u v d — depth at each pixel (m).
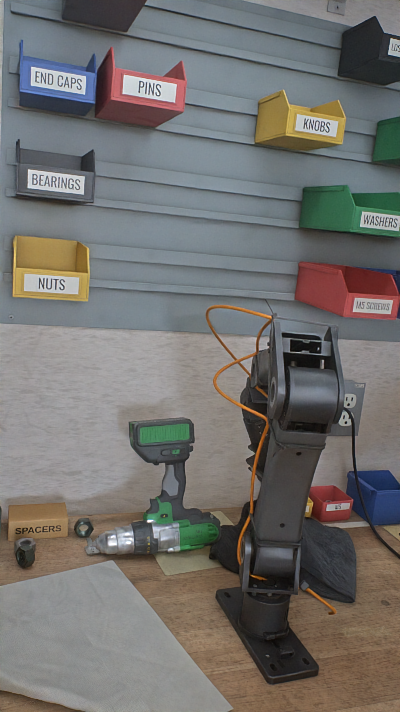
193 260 1.080
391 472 1.337
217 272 1.108
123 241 1.043
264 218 1.102
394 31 1.114
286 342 0.710
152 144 1.023
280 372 0.668
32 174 0.789
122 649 0.762
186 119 1.031
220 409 1.175
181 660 0.753
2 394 1.042
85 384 1.082
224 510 1.189
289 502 0.755
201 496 1.205
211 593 0.904
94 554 0.981
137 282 1.067
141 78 0.804
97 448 1.116
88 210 1.014
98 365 1.082
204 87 1.028
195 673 0.733
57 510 1.045
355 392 1.205
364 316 0.992
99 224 1.025
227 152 1.065
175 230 1.067
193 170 1.053
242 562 0.806
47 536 1.016
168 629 0.810
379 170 1.163
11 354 1.032
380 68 1.009
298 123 0.940
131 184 1.027
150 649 0.767
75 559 0.961
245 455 1.215
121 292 1.062
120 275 1.055
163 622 0.826
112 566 0.949
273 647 0.780
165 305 1.091
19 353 1.035
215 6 0.997
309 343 0.728
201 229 1.081
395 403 1.300
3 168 0.961
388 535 1.151
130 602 0.861
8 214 0.978
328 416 0.668
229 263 1.102
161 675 0.724
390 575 1.006
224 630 0.821
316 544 0.989
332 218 1.006
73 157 0.974
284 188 1.103
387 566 1.035
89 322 1.056
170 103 0.824
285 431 0.686
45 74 0.817
